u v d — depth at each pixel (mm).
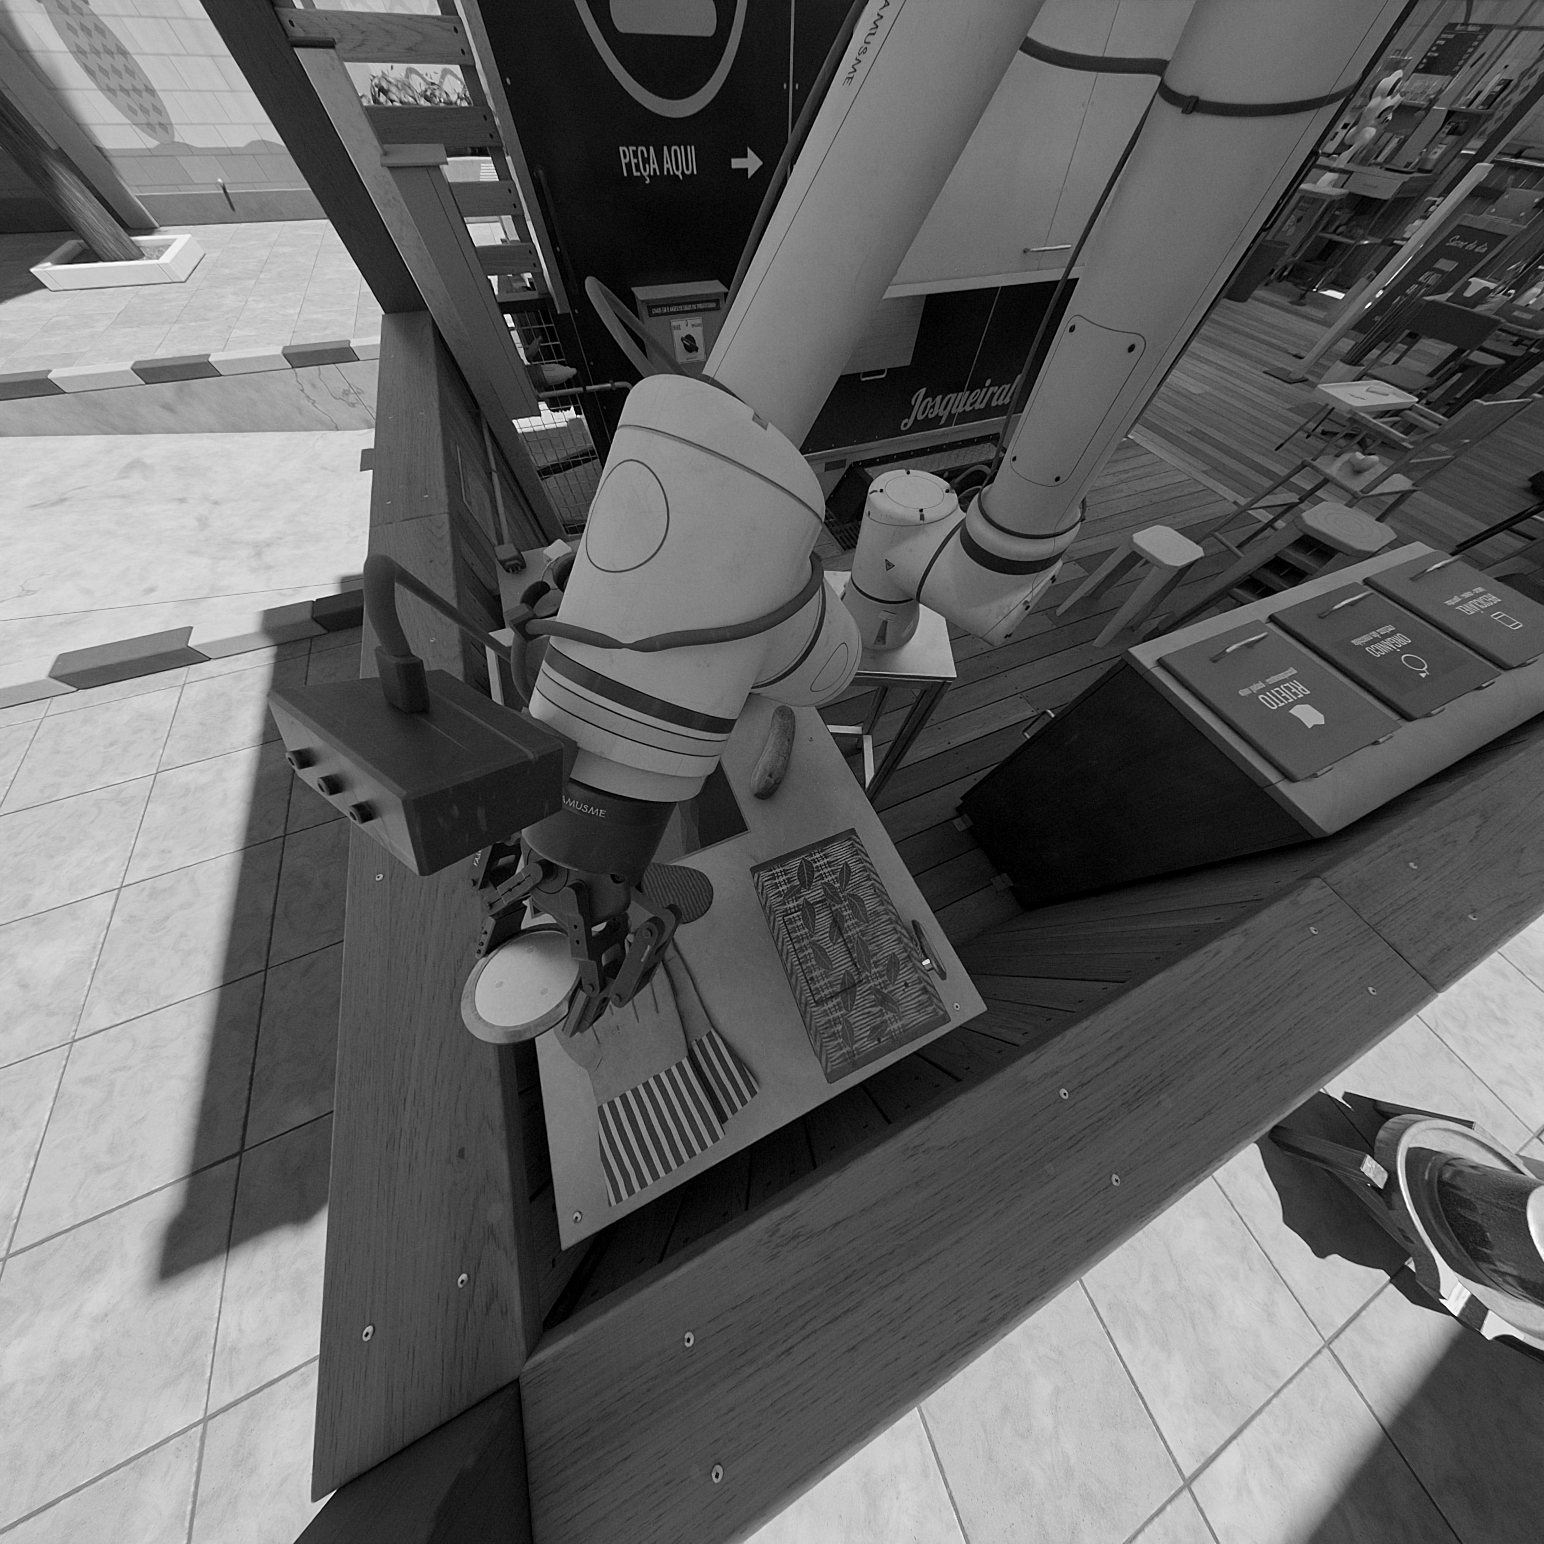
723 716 194
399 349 1237
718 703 186
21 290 3963
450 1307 343
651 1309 345
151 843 1492
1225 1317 1018
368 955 465
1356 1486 905
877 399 2228
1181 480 2910
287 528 2992
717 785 599
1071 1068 434
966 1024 665
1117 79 1505
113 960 1313
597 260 1456
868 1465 899
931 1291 355
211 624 1869
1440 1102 1239
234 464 3276
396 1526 253
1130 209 316
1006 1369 969
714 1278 355
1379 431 1754
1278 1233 1093
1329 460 1963
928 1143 402
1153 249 318
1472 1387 977
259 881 1441
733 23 1192
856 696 1911
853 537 2510
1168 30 1465
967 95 233
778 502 158
